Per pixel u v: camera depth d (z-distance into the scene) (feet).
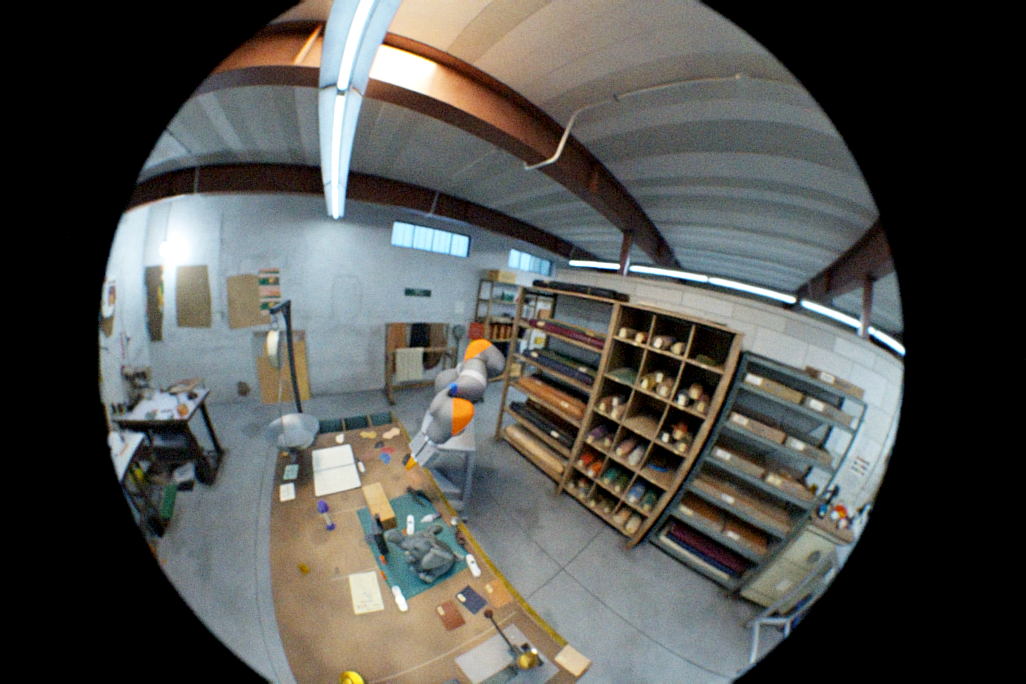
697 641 1.601
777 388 2.759
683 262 10.703
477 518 5.563
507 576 3.982
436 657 1.057
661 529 4.818
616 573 3.980
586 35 1.231
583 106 2.736
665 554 4.290
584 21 1.001
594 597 3.413
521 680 0.888
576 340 6.401
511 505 6.179
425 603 1.634
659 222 6.923
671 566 3.871
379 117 3.318
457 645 1.227
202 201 3.682
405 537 1.916
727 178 3.003
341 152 3.039
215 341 5.818
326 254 8.259
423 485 3.406
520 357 7.976
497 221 10.375
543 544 4.931
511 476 7.410
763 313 3.609
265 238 6.300
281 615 0.830
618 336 5.343
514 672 0.788
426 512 2.905
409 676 0.786
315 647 0.705
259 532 2.968
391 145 4.584
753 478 2.880
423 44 1.541
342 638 0.943
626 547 4.676
